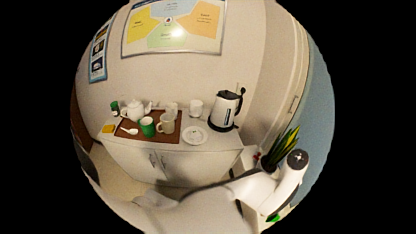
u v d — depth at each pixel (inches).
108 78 23.44
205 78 28.65
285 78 17.74
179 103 32.40
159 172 26.16
